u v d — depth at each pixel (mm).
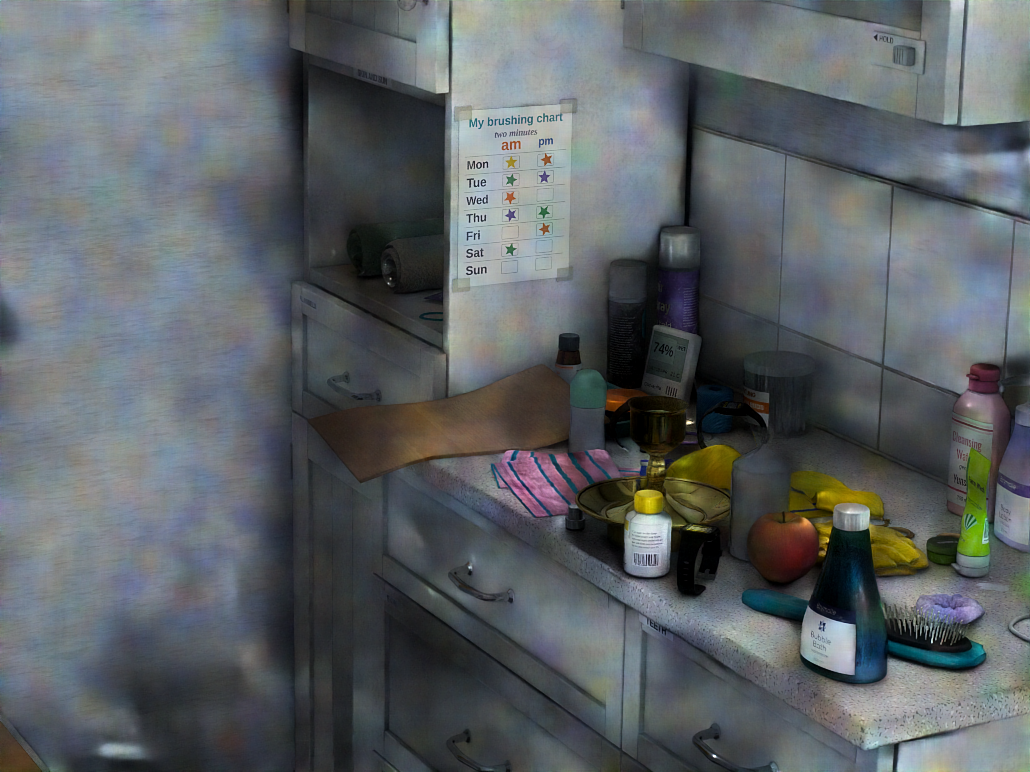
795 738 2180
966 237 2577
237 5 3177
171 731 3385
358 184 3281
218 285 3259
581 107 2937
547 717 2583
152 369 3243
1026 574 2377
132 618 3316
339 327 3160
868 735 2030
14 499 3194
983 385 2497
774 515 2339
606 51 2935
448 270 2909
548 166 2934
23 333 3146
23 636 3246
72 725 3311
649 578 2350
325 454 3247
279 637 3431
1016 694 2099
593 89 2939
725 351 3015
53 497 3220
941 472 2659
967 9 2320
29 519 3211
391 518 2893
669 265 2983
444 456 2712
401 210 3321
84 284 3169
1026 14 2354
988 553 2362
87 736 3326
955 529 2505
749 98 2922
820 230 2809
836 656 2098
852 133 2748
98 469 3240
